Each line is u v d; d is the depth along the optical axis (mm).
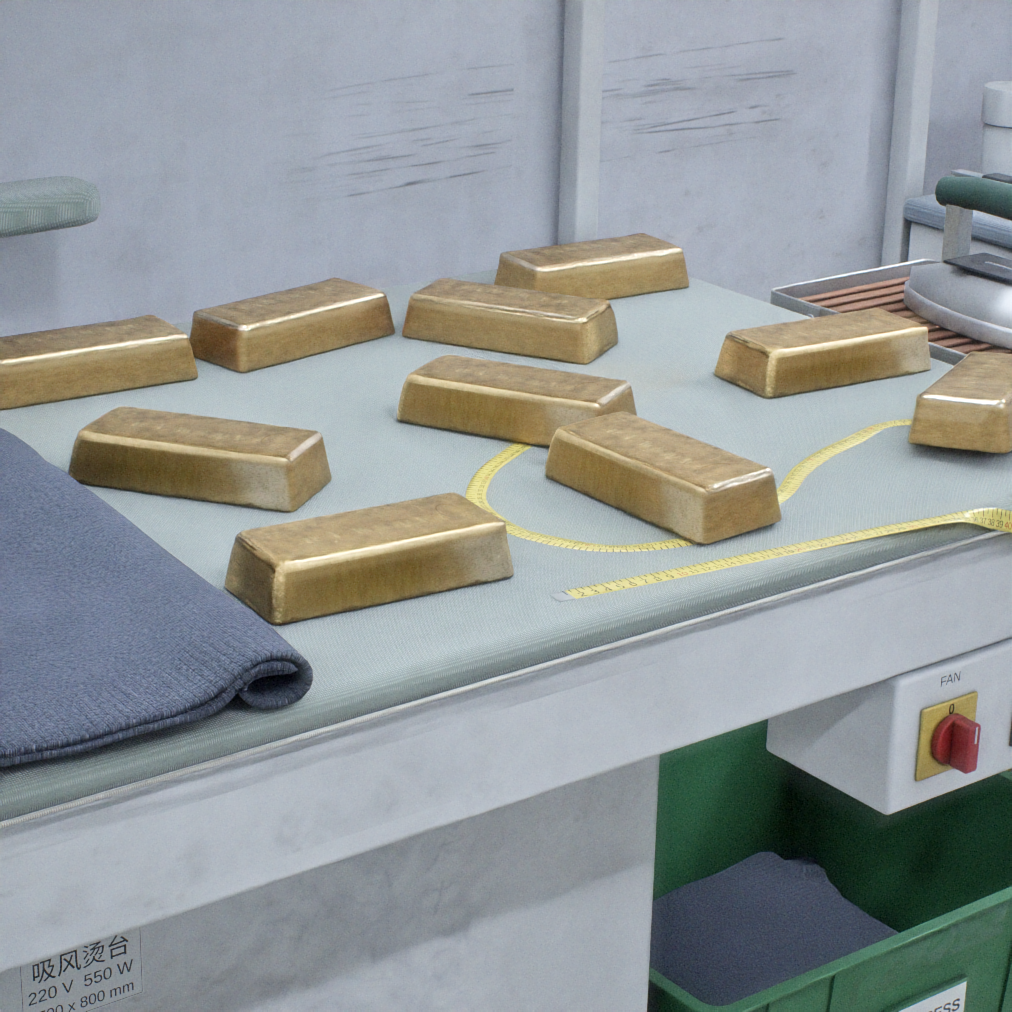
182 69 2266
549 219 2595
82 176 2235
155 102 2259
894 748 1871
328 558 1607
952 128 2942
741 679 1743
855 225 2888
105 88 2222
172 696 1439
